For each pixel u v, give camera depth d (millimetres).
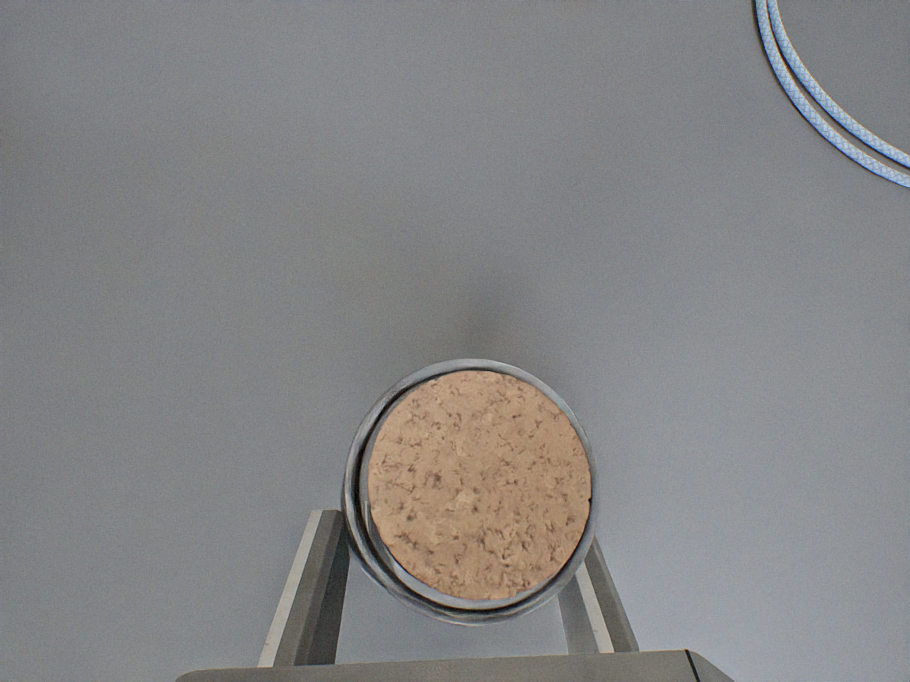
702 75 289
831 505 230
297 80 247
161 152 226
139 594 180
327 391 209
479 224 241
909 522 233
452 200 242
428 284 229
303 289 219
